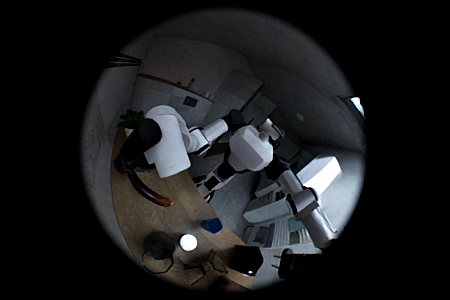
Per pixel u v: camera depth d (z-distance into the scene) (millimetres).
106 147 109
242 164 467
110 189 90
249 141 389
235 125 441
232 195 1565
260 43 270
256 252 144
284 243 325
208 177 625
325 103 428
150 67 399
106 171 93
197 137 311
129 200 133
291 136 2685
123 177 159
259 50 420
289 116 1959
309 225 89
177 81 813
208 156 1976
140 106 600
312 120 984
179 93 884
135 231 79
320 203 400
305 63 192
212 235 237
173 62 534
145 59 279
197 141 298
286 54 247
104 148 96
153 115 86
